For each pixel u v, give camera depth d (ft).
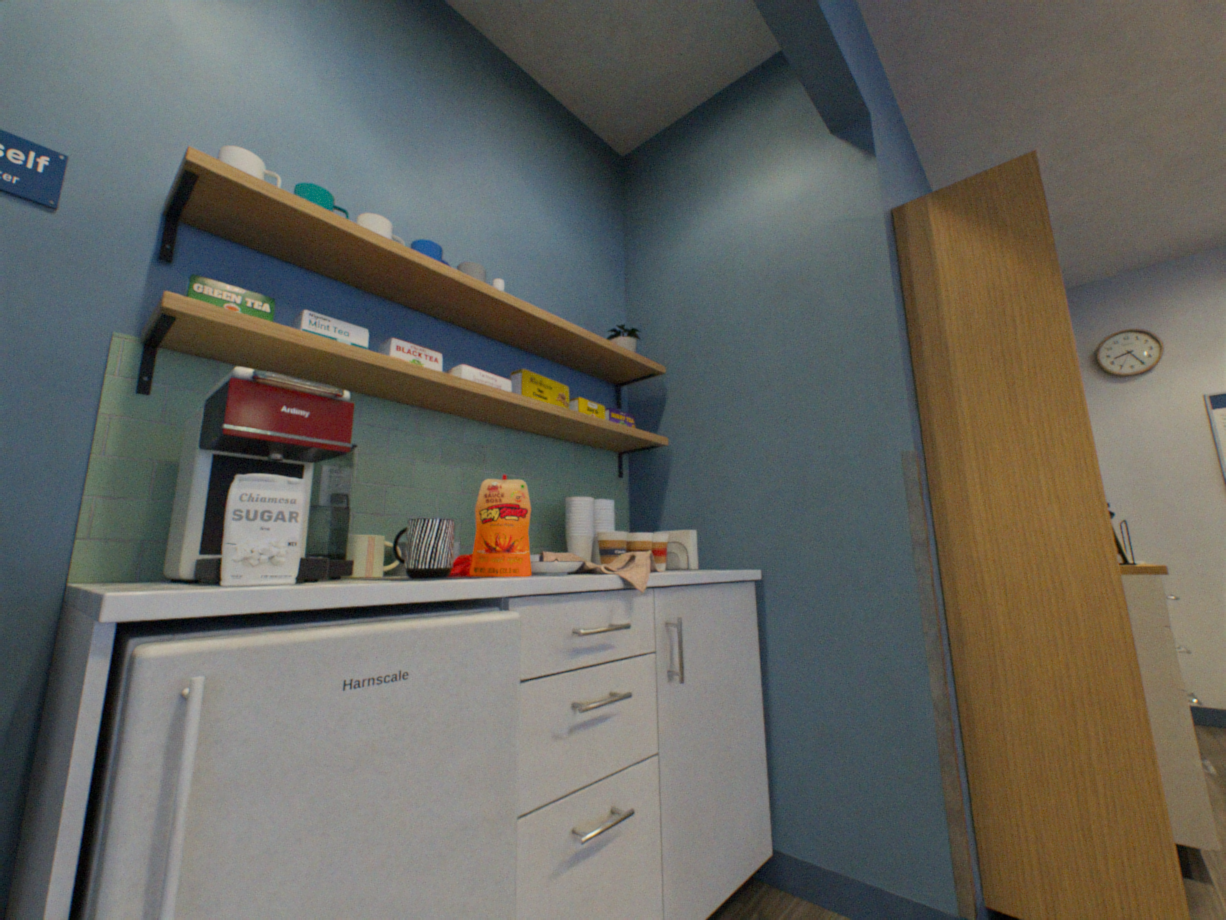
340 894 2.058
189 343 3.301
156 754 1.719
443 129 5.350
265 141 4.040
